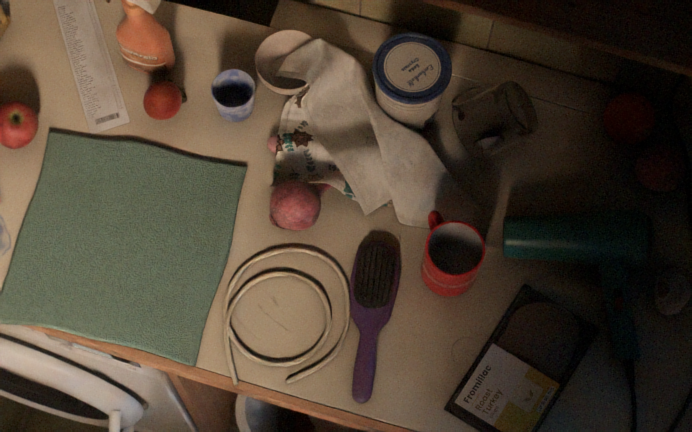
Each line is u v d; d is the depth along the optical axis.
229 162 1.787
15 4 1.882
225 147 1.795
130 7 1.673
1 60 1.846
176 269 1.724
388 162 1.736
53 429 2.539
